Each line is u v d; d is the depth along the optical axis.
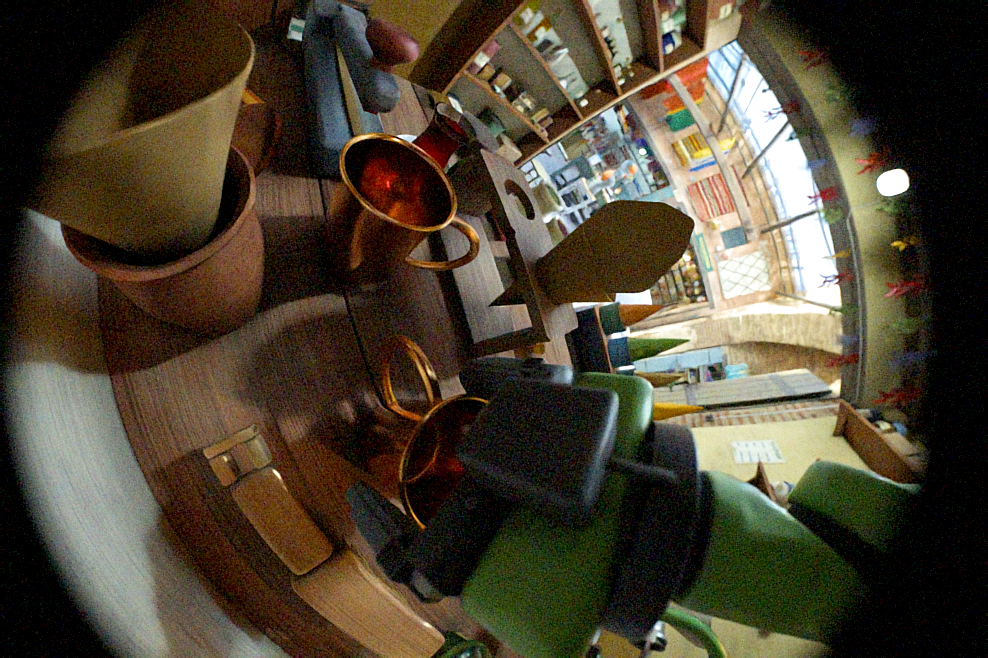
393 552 0.057
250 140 0.096
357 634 0.079
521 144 1.411
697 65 1.457
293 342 0.148
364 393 0.182
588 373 0.087
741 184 2.766
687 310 4.435
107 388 0.051
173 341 0.087
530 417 0.054
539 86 0.908
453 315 0.265
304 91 0.155
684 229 0.108
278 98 0.135
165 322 0.084
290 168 0.151
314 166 0.158
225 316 0.086
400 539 0.063
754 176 2.431
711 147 1.603
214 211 0.052
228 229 0.054
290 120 0.148
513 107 0.947
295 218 0.156
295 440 0.137
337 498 0.146
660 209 0.115
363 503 0.078
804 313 1.917
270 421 0.127
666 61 0.576
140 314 0.071
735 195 1.640
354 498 0.082
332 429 0.158
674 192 3.975
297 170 0.156
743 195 2.825
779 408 0.867
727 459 0.852
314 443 0.146
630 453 0.053
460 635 0.150
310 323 0.159
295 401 0.143
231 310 0.087
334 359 0.169
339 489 0.149
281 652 0.070
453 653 0.121
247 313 0.111
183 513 0.071
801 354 2.335
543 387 0.061
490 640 0.198
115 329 0.059
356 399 0.176
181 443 0.082
